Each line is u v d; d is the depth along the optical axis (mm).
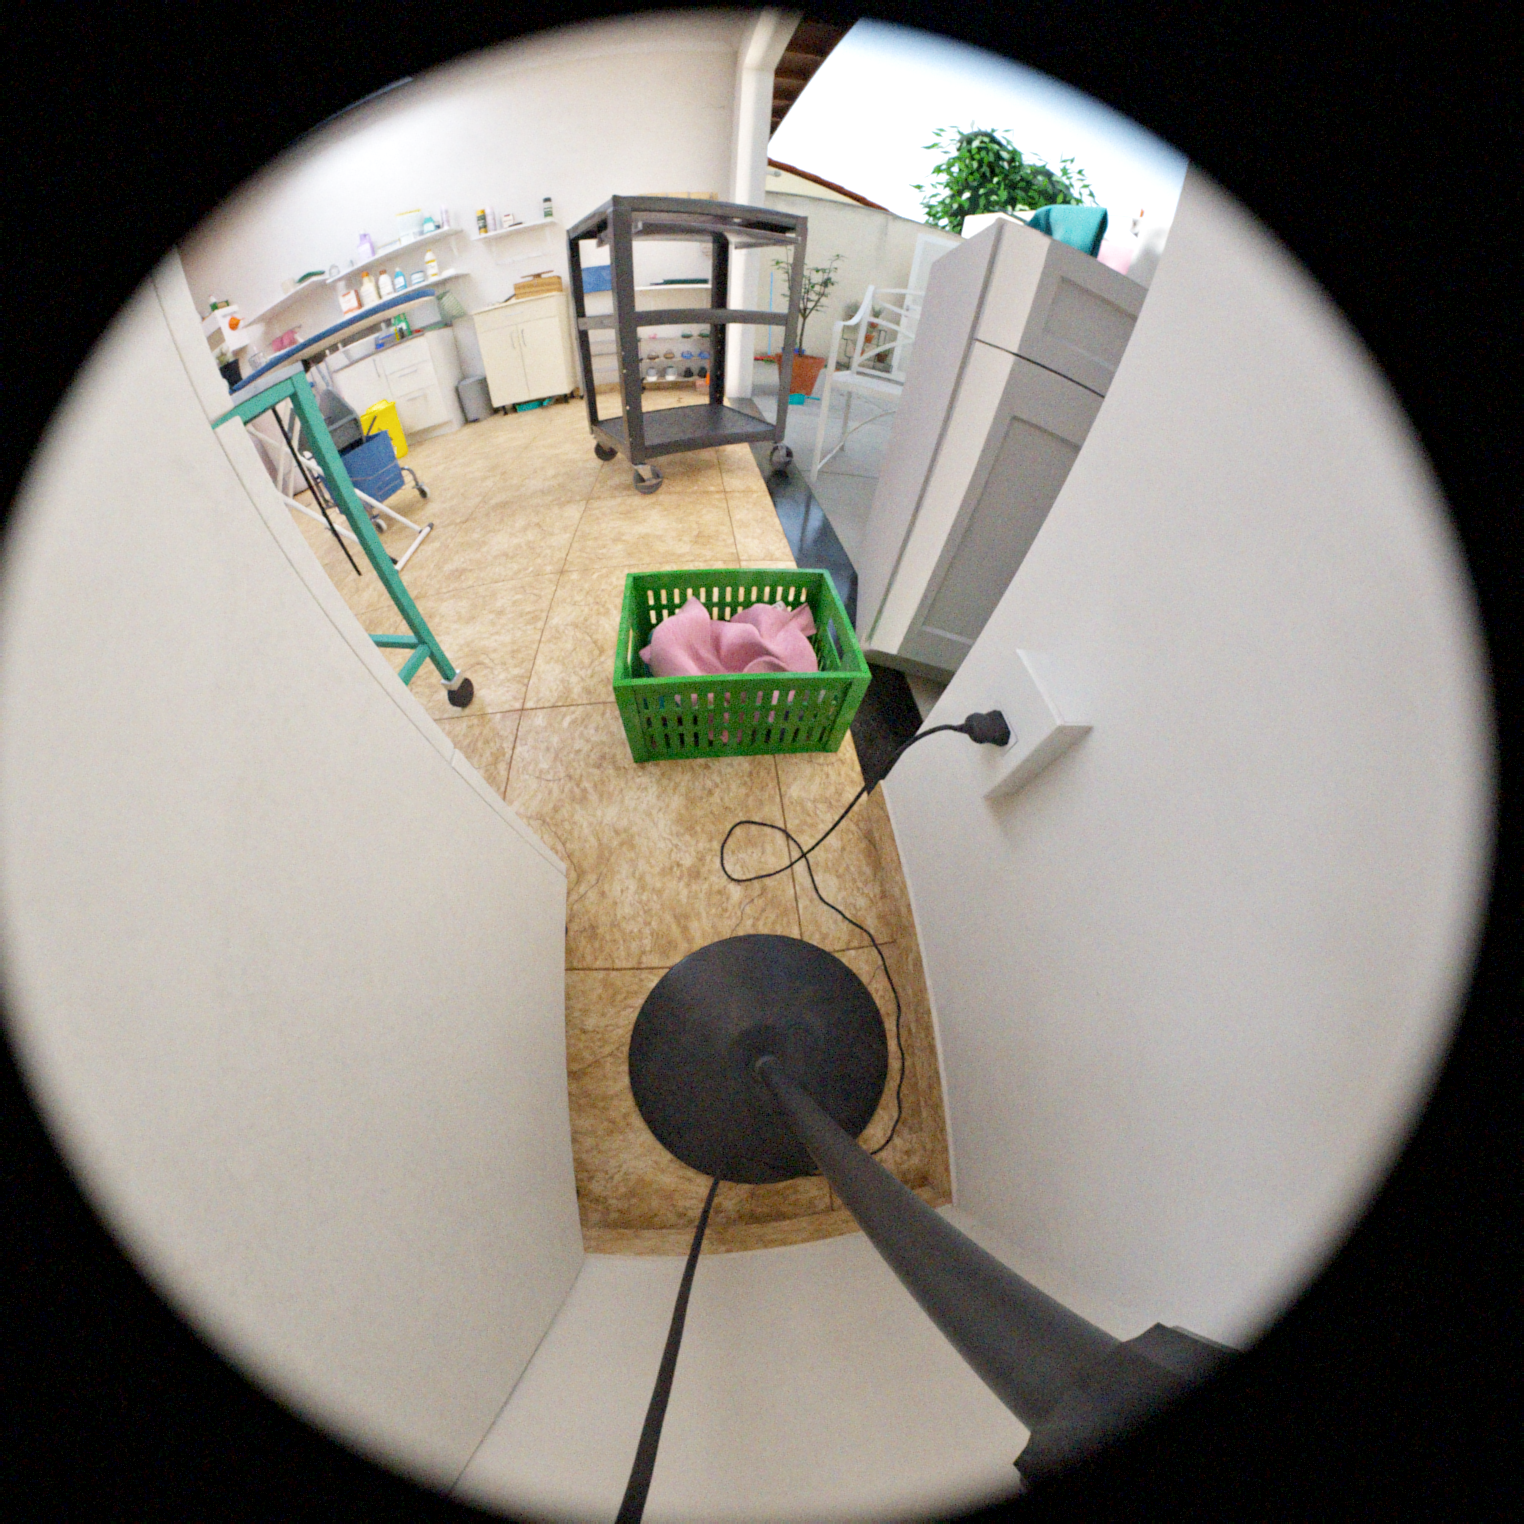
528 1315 163
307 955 131
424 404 1911
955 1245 68
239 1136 58
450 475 1628
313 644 146
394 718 221
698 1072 509
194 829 79
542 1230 255
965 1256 62
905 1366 119
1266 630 109
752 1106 482
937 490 491
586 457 1611
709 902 666
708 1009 558
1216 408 86
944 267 362
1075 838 290
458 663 910
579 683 881
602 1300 239
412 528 1214
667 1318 218
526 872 430
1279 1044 83
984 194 1982
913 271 2508
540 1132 329
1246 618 121
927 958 550
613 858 695
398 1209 120
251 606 103
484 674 892
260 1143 66
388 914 200
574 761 784
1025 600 324
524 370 1987
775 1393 113
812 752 813
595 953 615
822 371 3520
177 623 66
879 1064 531
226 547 81
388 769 215
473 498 1425
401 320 1420
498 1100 273
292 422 818
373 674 200
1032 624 321
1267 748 119
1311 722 89
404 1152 148
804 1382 123
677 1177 451
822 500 1392
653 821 731
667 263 1631
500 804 384
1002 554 544
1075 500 232
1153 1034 182
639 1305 237
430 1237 129
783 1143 464
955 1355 114
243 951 94
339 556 1267
